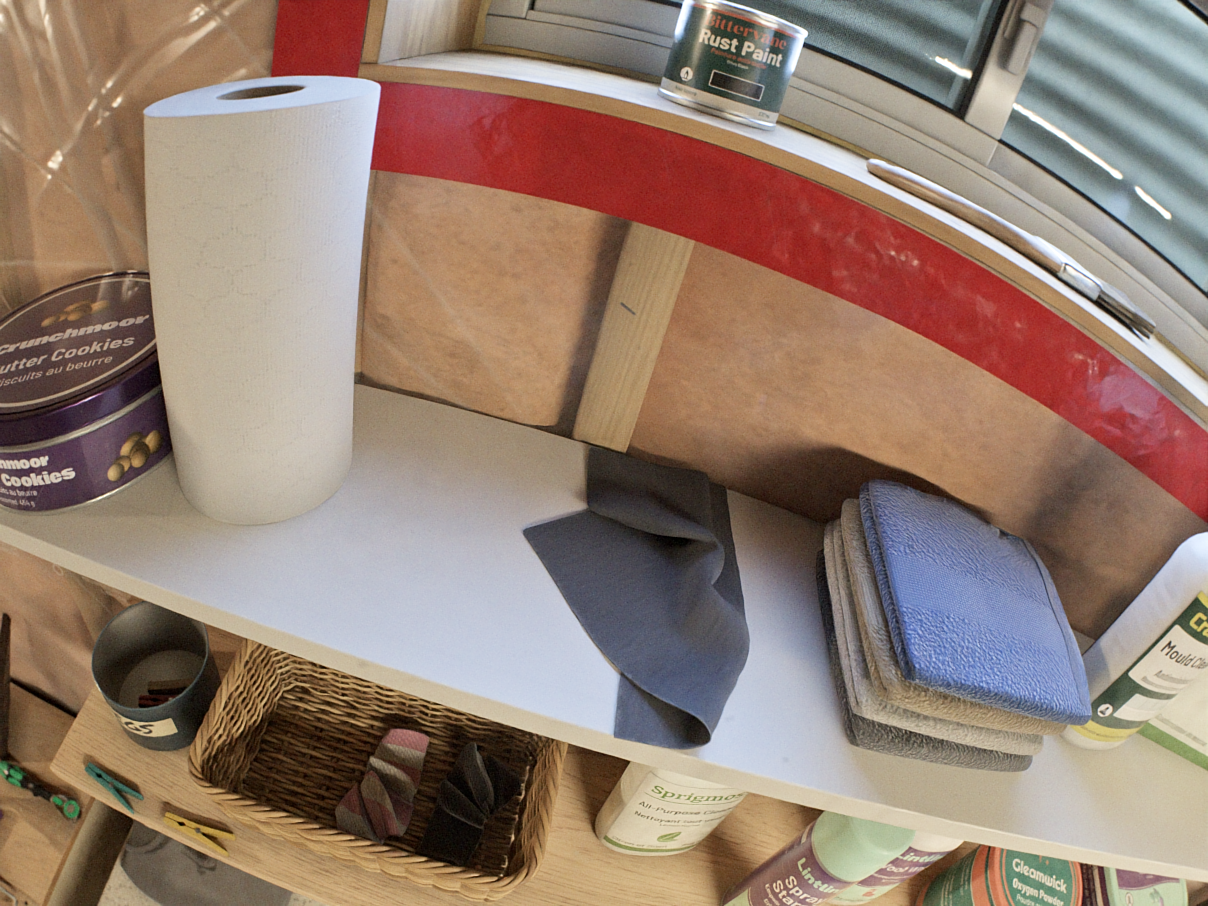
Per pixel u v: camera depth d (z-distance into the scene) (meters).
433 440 0.438
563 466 0.445
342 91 0.226
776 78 0.296
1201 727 0.374
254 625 0.332
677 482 0.452
